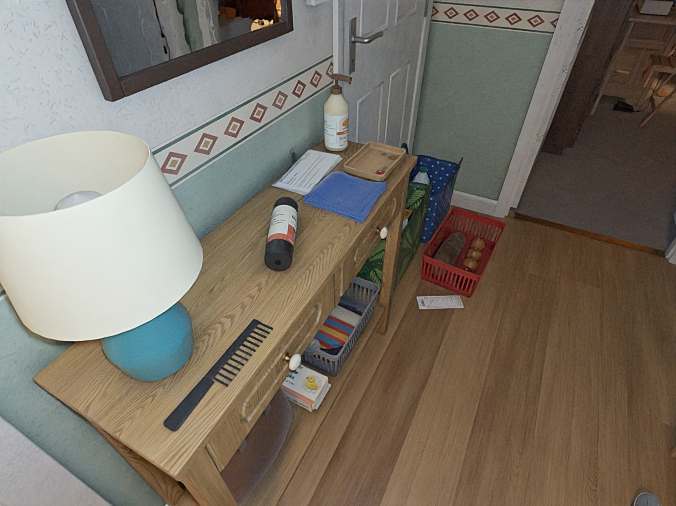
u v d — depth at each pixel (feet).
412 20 5.291
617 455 4.148
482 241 6.478
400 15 4.864
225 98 2.618
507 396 4.649
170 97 2.228
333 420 4.436
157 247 1.387
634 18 8.910
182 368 1.979
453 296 5.837
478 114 6.425
